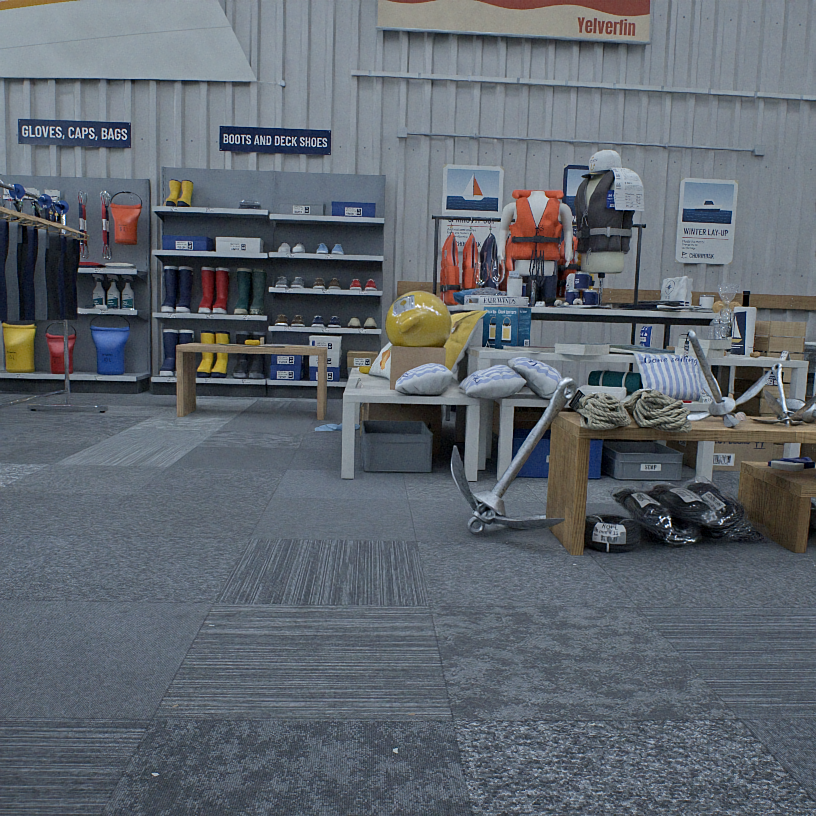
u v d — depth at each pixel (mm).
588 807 1025
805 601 1826
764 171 6222
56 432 3933
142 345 6057
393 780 1074
